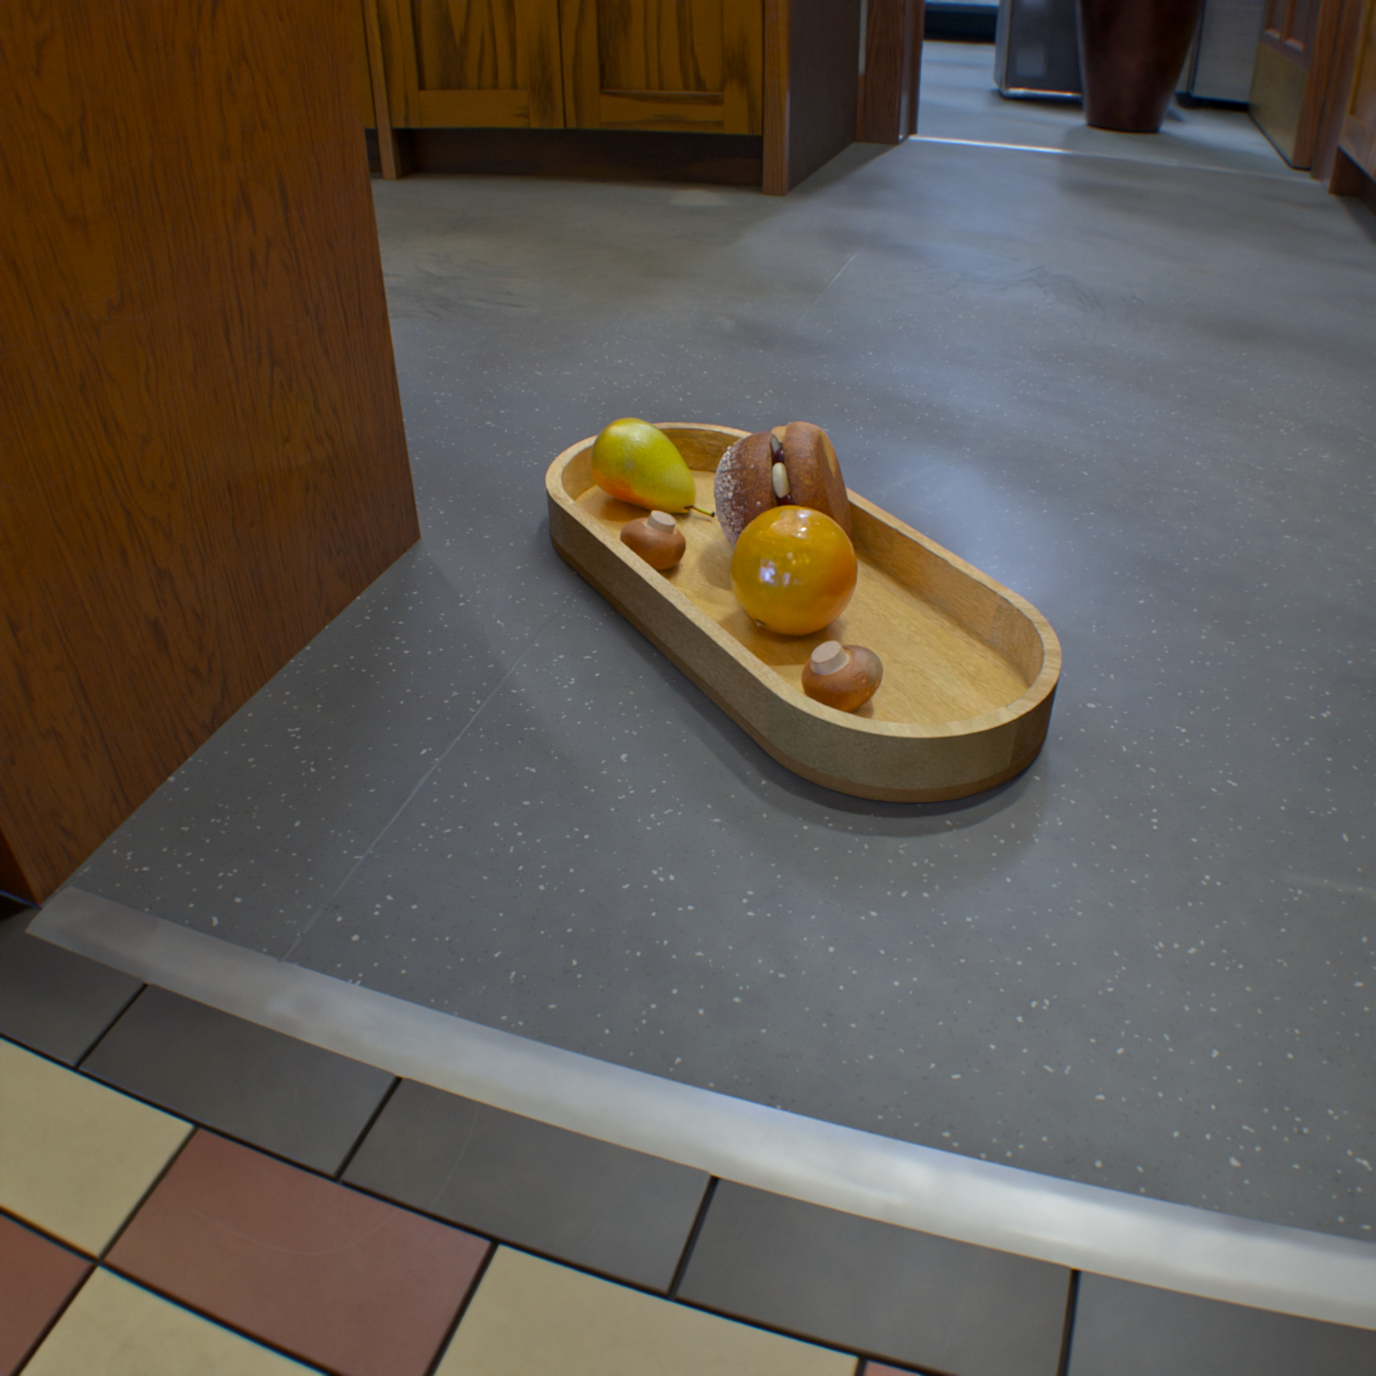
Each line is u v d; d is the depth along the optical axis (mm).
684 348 1292
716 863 620
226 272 647
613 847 631
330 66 692
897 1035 524
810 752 660
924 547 801
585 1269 434
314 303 734
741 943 573
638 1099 495
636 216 1840
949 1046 518
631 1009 540
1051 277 1543
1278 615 818
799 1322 412
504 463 1043
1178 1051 509
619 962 564
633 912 591
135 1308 409
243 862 621
